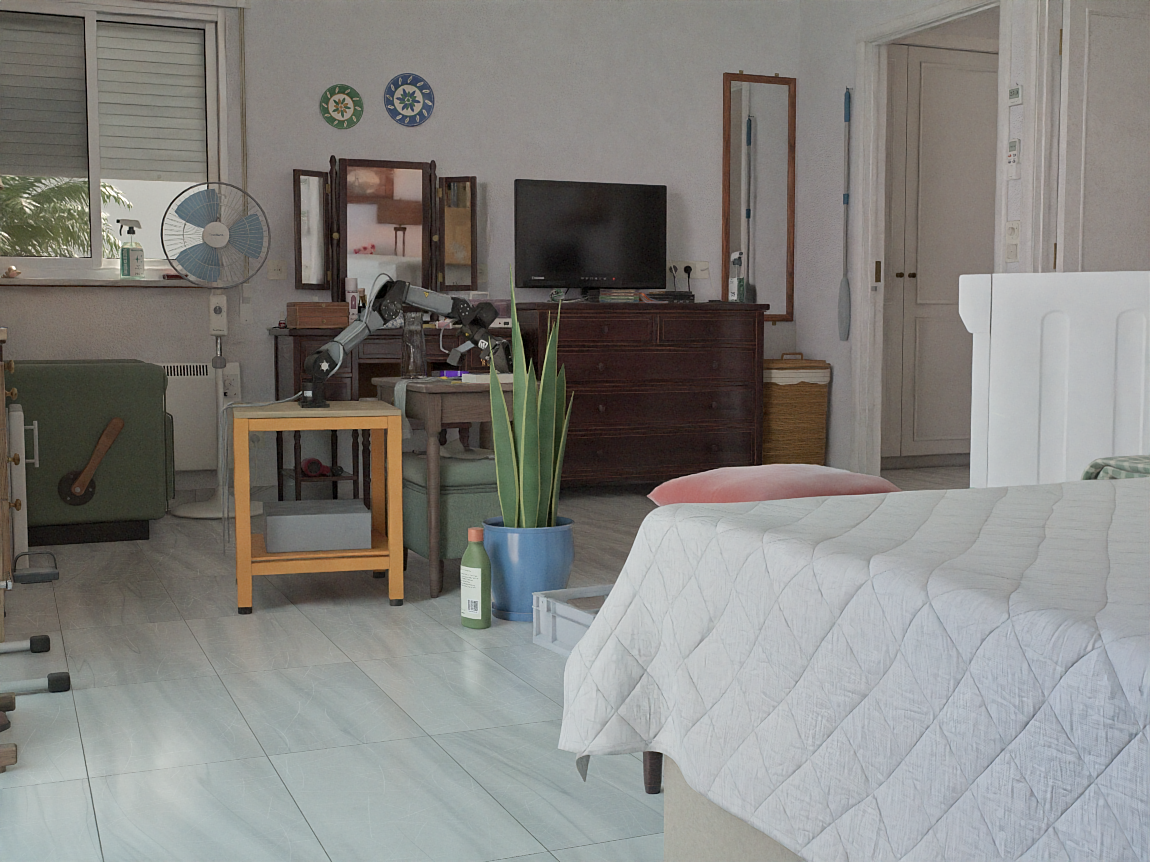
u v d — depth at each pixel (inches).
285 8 223.43
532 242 233.02
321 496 231.29
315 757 93.73
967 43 276.85
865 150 243.23
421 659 121.15
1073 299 112.26
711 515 62.19
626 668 65.82
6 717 94.70
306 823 81.32
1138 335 110.40
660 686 65.08
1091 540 56.29
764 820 55.21
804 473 79.47
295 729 100.23
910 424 278.63
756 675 56.08
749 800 56.19
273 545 142.87
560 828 80.46
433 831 80.01
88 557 174.61
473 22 236.16
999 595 43.90
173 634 131.07
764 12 258.48
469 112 237.07
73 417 183.18
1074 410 112.85
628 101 248.77
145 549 180.79
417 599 147.64
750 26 257.52
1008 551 53.56
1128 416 111.17
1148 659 37.19
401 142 232.71
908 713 47.01
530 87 241.14
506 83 239.33
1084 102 203.37
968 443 284.81
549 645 124.57
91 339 215.39
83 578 160.13
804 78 260.76
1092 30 203.06
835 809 51.08
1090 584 46.75
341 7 227.01
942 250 278.57
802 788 52.92
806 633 52.44
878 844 48.75
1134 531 58.72
